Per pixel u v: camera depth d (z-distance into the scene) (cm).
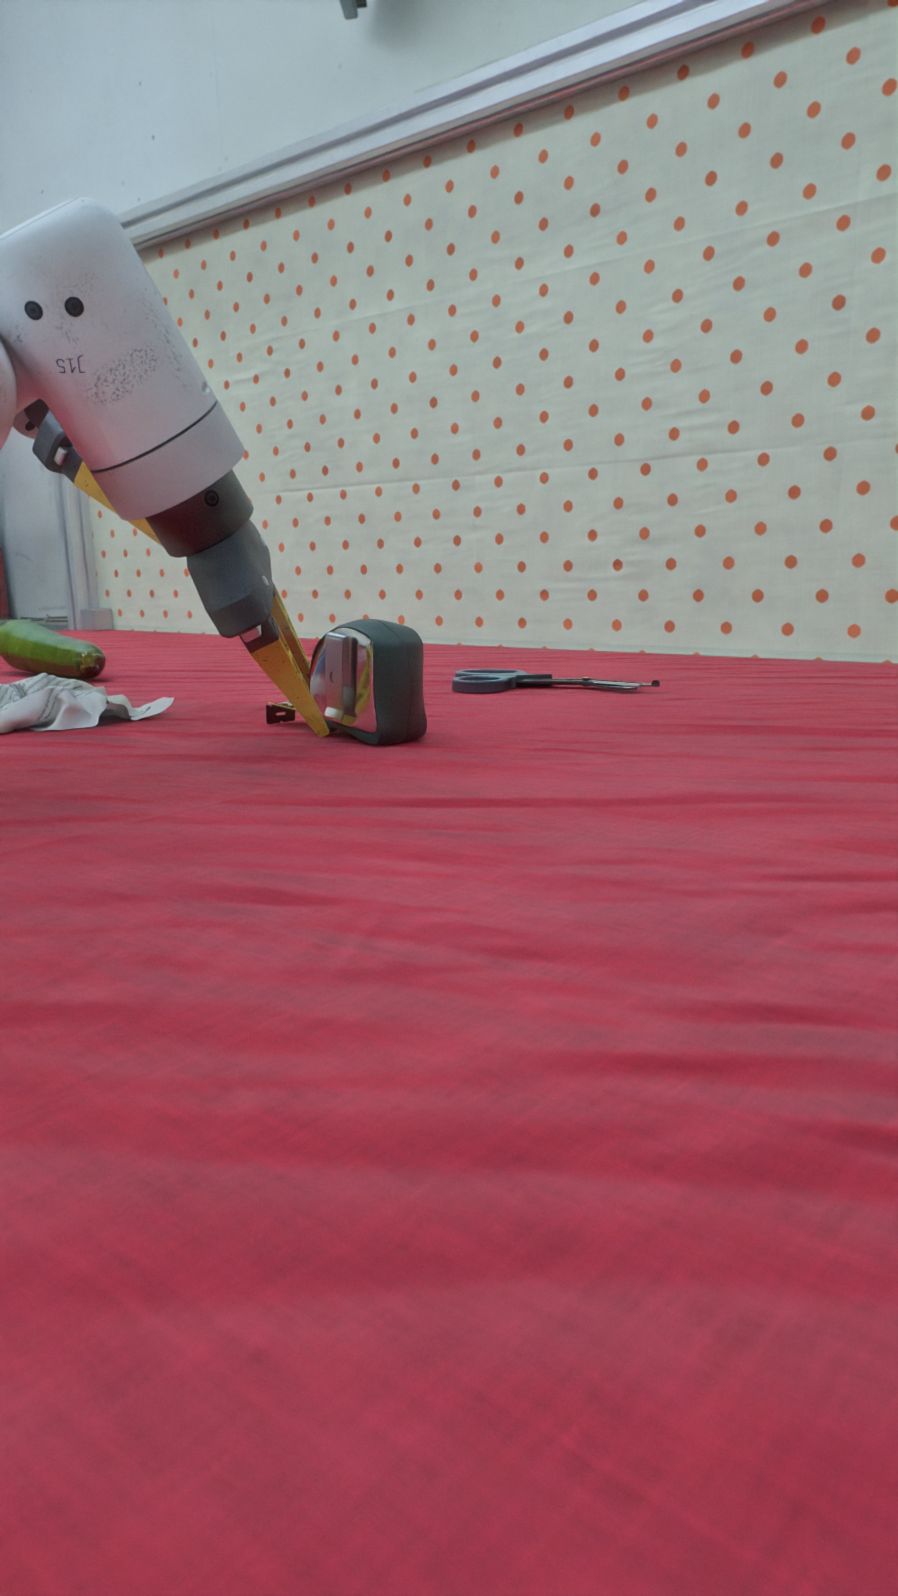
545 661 107.5
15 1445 12.9
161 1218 17.3
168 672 105.6
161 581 168.7
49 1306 15.3
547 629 122.1
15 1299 15.5
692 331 104.3
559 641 121.3
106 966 28.2
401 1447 12.7
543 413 117.1
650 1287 15.4
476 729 65.8
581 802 45.7
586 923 30.6
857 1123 19.6
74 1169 18.8
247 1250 16.4
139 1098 21.2
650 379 108.1
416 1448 12.7
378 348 130.7
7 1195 18.0
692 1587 10.9
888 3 88.3
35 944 30.0
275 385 143.7
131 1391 13.7
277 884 35.1
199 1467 12.5
